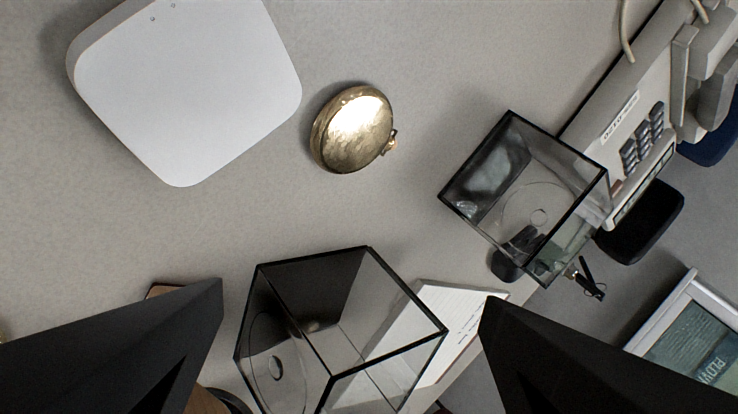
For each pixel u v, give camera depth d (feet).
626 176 1.411
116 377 0.167
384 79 0.678
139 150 0.460
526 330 0.250
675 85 1.197
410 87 0.723
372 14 0.596
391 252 0.988
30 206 0.457
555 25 0.875
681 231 6.115
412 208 0.937
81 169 0.472
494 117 0.930
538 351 0.236
